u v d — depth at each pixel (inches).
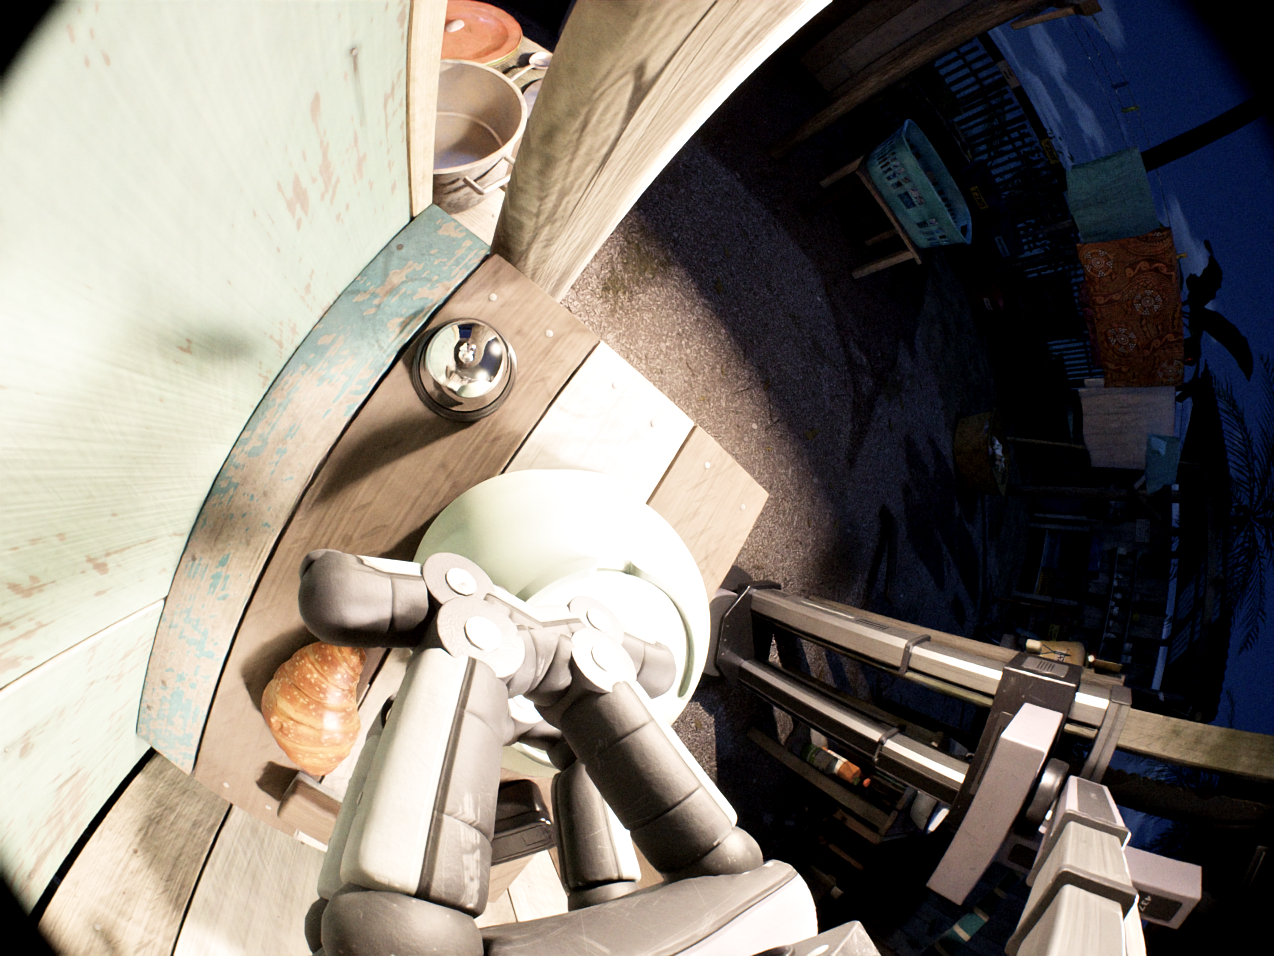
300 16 2.14
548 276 14.17
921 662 29.08
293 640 9.74
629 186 8.94
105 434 3.48
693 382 54.43
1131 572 90.19
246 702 8.73
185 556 8.06
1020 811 12.54
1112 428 50.23
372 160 6.90
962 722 114.29
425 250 11.31
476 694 2.13
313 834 8.14
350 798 2.05
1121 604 88.94
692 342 54.33
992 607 115.49
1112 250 25.54
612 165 8.00
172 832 5.19
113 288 2.45
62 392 2.09
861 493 70.63
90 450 3.15
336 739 8.73
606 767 2.59
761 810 64.05
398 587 2.46
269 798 8.55
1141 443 44.72
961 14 28.07
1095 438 56.39
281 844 9.47
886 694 80.18
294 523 9.91
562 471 12.13
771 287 60.61
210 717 7.94
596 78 5.57
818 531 65.40
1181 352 22.89
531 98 19.02
